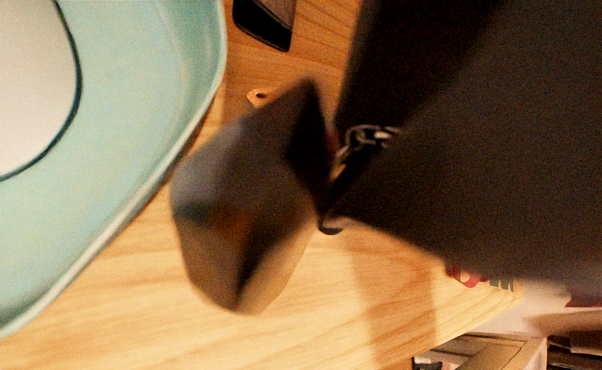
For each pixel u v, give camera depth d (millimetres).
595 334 502
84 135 53
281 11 78
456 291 132
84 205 56
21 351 55
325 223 70
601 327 521
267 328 87
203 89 56
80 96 52
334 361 99
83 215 57
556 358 581
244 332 84
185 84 63
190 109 60
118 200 61
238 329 83
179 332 76
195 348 78
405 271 113
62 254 55
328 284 96
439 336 126
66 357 61
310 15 88
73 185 54
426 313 121
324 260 95
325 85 93
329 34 93
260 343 87
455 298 132
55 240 54
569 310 577
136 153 61
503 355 159
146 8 58
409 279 115
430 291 121
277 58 82
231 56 74
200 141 74
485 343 198
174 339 75
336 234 94
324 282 96
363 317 104
